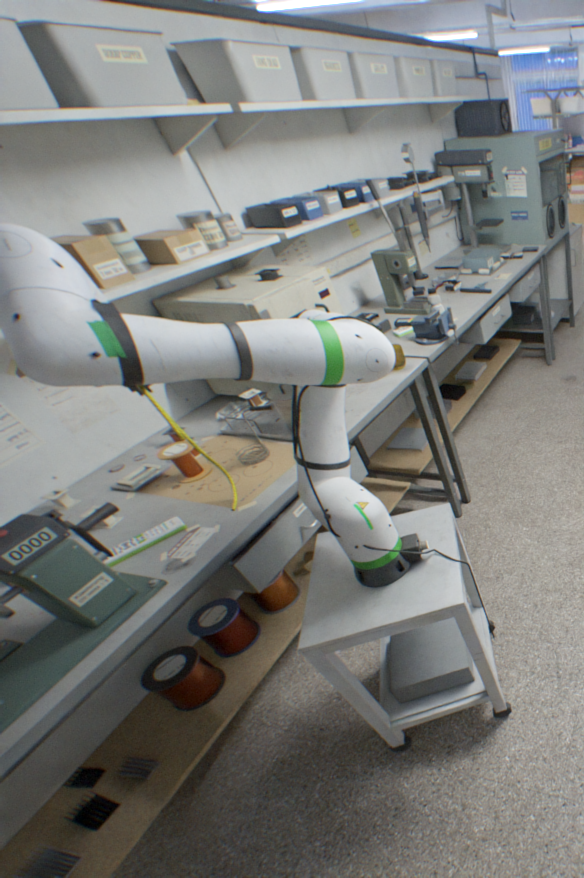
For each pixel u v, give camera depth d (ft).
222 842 4.622
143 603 3.232
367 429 8.520
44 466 4.164
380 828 4.652
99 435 4.535
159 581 3.340
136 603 3.199
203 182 5.238
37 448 4.095
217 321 4.788
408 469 8.133
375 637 3.704
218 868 4.464
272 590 5.713
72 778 4.530
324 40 6.609
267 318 4.715
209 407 5.411
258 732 5.429
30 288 1.956
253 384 5.305
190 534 3.768
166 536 3.735
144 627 3.137
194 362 2.345
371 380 3.140
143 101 3.958
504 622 6.422
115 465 4.581
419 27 24.816
